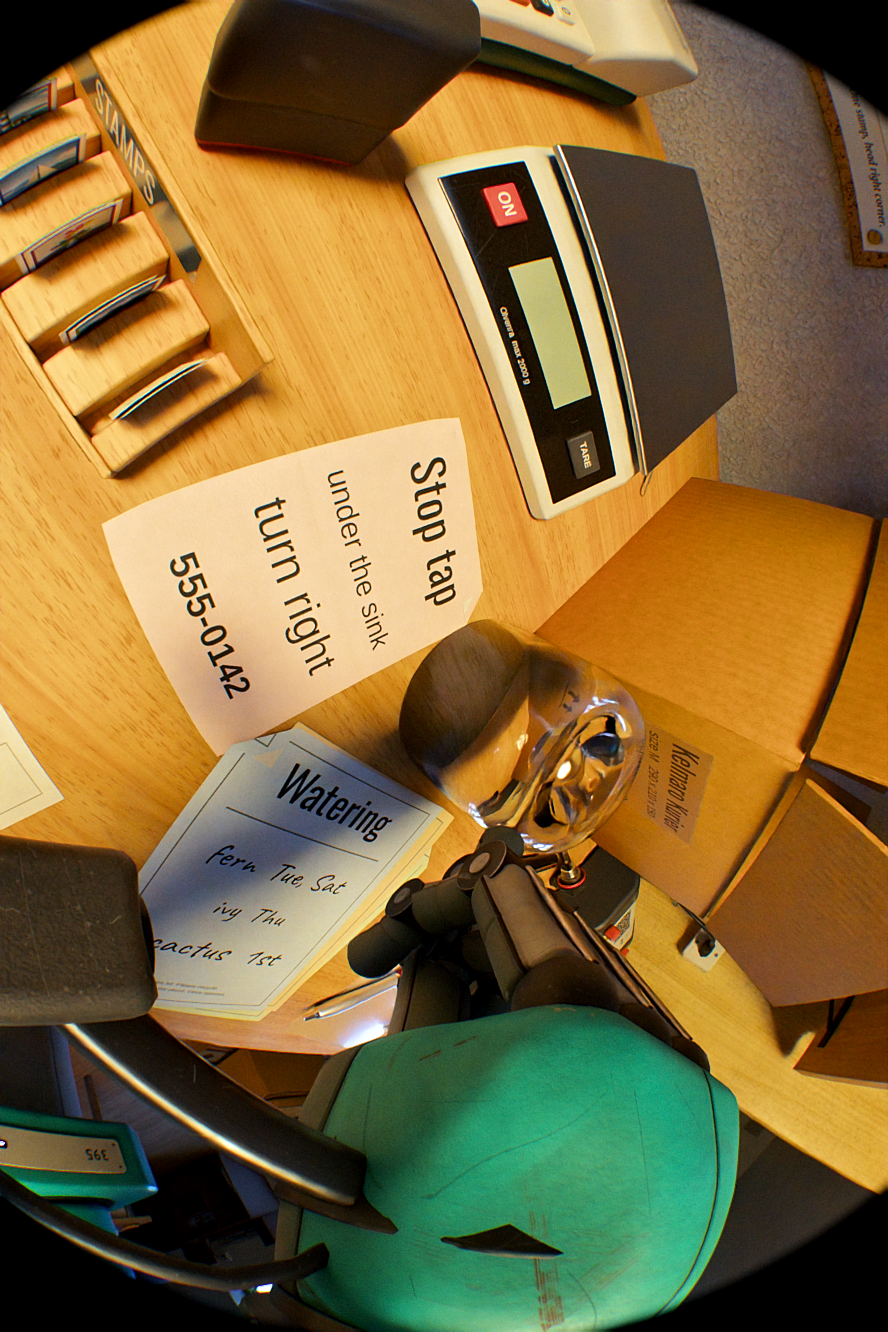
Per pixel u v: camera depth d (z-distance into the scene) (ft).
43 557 0.310
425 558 0.587
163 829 0.481
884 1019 0.769
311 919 0.703
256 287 0.330
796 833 0.469
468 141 0.351
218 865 0.543
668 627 0.677
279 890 0.630
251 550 0.442
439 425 0.520
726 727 0.515
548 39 0.212
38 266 0.170
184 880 0.515
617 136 0.452
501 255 0.404
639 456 0.608
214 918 0.568
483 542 0.640
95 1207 0.377
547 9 0.164
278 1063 4.889
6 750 0.327
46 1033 0.870
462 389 0.521
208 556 0.416
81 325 0.193
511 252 0.403
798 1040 1.303
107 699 0.394
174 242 0.209
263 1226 4.307
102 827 0.426
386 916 0.334
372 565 0.541
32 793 0.356
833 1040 1.006
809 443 0.850
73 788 0.391
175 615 0.415
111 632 0.377
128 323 0.238
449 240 0.383
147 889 0.480
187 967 0.563
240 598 0.454
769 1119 1.056
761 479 1.041
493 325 0.459
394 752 0.686
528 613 0.762
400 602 0.588
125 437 0.278
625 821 1.013
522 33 0.201
